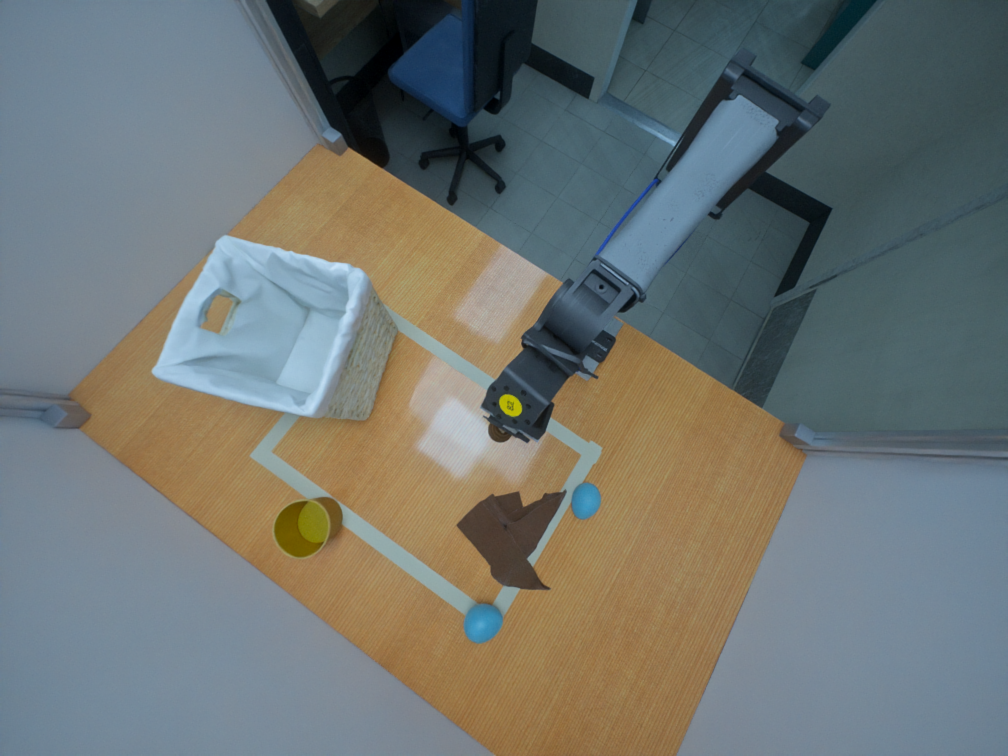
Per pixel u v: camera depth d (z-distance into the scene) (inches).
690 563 22.43
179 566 18.04
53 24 14.52
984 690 12.07
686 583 22.16
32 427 20.24
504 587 21.61
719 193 8.90
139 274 22.49
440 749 17.90
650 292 59.12
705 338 57.74
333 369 16.14
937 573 14.87
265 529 21.71
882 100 45.65
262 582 20.50
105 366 23.42
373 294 18.85
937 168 42.54
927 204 40.59
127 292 22.49
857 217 51.68
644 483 23.40
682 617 21.72
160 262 23.15
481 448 23.40
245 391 15.83
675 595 21.98
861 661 15.37
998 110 39.15
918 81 42.58
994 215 32.28
